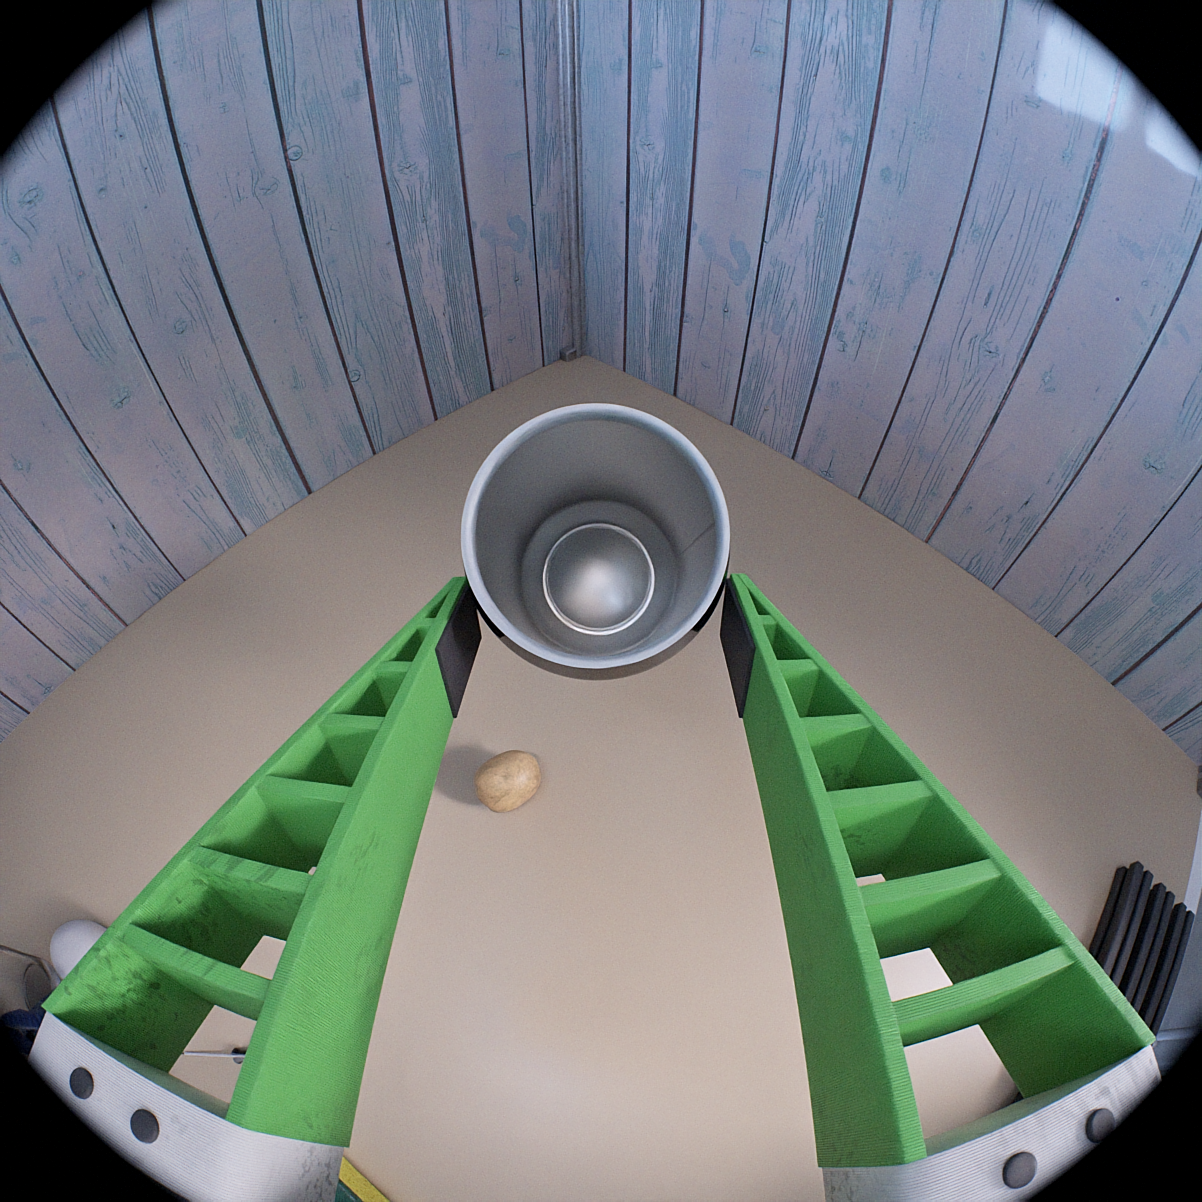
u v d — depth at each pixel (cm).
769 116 35.6
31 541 32.7
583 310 70.7
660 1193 19.5
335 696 9.1
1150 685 36.7
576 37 39.6
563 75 43.7
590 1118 23.3
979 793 35.9
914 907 5.5
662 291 59.4
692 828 36.0
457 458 61.5
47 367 27.0
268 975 27.7
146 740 38.4
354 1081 5.0
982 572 49.1
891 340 42.9
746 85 34.5
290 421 51.1
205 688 42.2
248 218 34.2
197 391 40.7
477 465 60.6
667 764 39.1
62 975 19.5
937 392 42.5
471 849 35.0
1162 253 19.0
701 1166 20.7
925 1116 20.7
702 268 53.3
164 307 33.3
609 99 44.5
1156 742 36.1
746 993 28.5
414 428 64.9
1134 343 25.0
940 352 39.9
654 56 37.3
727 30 30.9
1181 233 16.7
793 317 49.4
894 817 7.0
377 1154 20.3
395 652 10.6
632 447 15.0
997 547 46.1
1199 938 45.5
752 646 10.5
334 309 47.0
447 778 38.3
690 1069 25.4
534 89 43.7
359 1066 5.3
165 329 34.6
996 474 42.2
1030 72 17.6
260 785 7.2
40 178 16.9
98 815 33.1
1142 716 38.2
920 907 5.6
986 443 41.3
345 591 49.4
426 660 10.2
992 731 39.2
